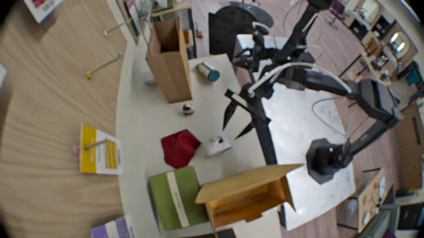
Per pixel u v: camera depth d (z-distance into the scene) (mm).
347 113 1545
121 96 415
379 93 138
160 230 424
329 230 1008
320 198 425
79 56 191
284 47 412
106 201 214
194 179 419
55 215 80
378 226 552
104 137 234
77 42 176
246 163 517
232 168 511
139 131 521
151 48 388
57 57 125
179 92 539
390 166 1160
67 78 161
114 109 339
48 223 60
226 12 1126
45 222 55
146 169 501
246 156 526
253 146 539
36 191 63
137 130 504
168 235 418
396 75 1369
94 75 252
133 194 353
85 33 197
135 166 421
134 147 449
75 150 167
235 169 510
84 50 205
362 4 1583
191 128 564
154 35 421
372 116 152
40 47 77
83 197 156
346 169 457
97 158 198
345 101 1619
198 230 430
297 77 280
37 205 55
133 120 484
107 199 220
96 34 244
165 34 472
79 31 174
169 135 545
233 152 532
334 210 1097
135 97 535
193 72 661
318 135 518
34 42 59
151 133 556
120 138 369
